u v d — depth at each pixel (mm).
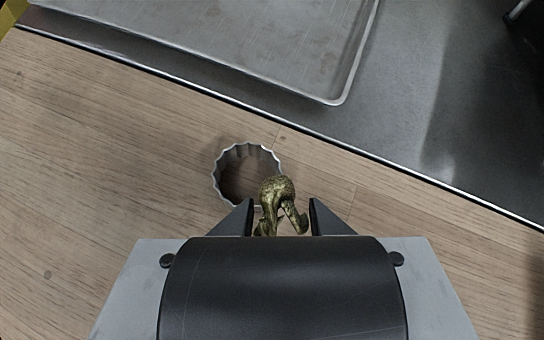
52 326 198
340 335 60
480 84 314
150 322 79
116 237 225
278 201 158
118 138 251
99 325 77
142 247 104
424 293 87
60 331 197
